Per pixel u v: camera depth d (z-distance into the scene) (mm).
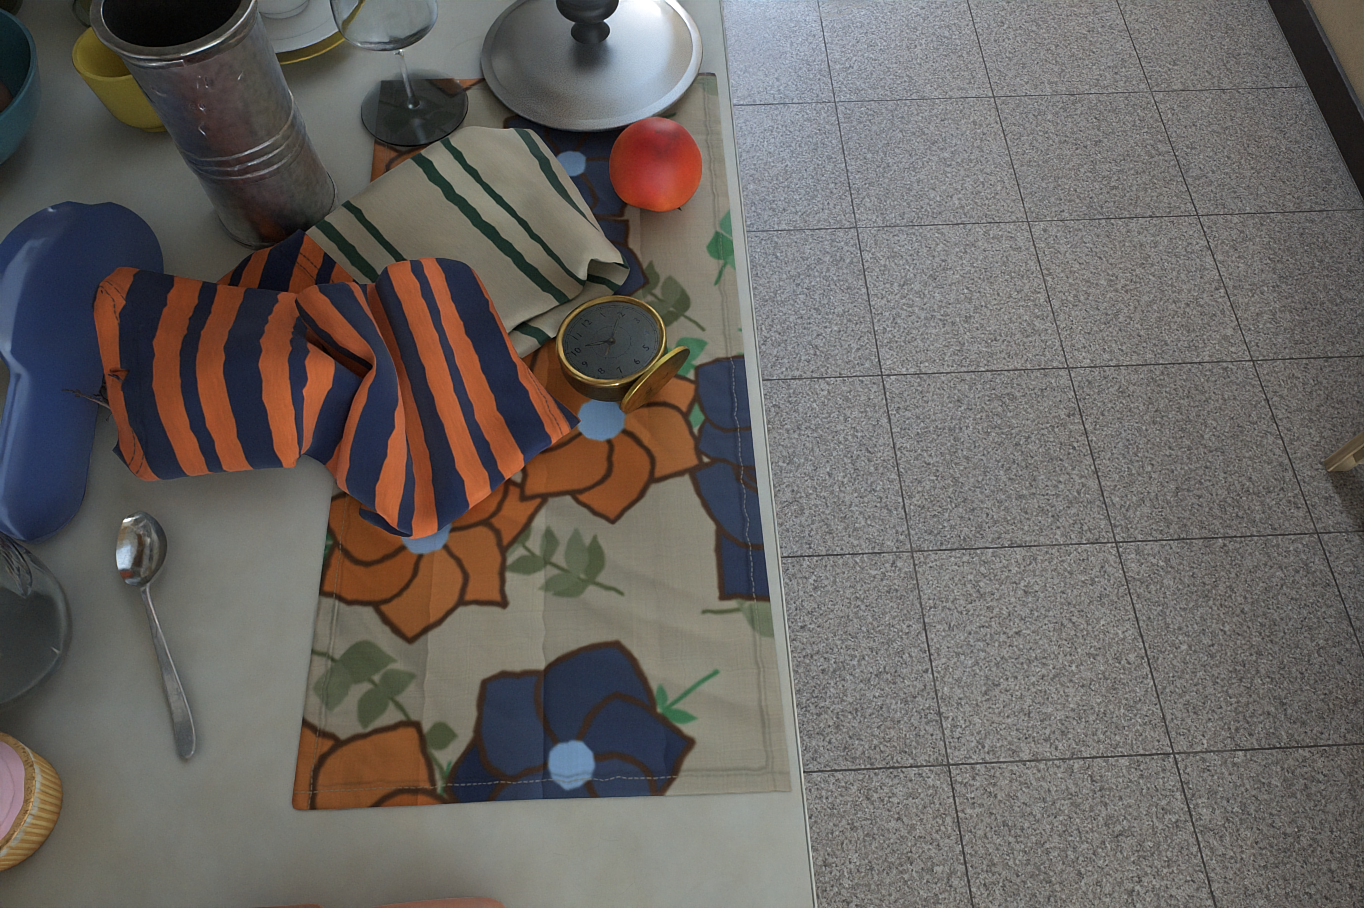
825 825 1305
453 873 447
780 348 1649
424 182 607
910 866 1282
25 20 703
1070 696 1385
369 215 599
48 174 637
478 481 521
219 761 469
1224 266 1732
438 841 453
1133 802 1320
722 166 641
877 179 1821
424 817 458
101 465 541
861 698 1382
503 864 449
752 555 518
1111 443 1570
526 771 467
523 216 593
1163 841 1298
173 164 641
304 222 602
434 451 528
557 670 489
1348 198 1805
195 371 499
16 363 551
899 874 1278
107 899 442
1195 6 2041
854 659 1407
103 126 656
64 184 633
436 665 490
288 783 465
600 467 541
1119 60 1967
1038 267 1729
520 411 541
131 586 509
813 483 1535
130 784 464
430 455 531
